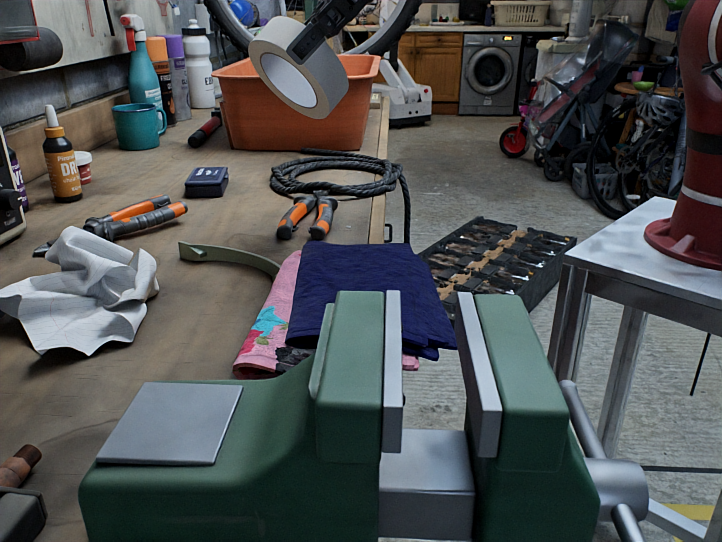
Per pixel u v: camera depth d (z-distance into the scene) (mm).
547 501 255
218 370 481
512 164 4551
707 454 1656
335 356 258
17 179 814
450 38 6093
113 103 1262
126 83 1372
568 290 891
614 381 1263
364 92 1117
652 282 796
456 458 299
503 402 229
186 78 1438
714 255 839
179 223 795
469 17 6404
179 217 817
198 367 485
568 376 938
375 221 802
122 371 480
